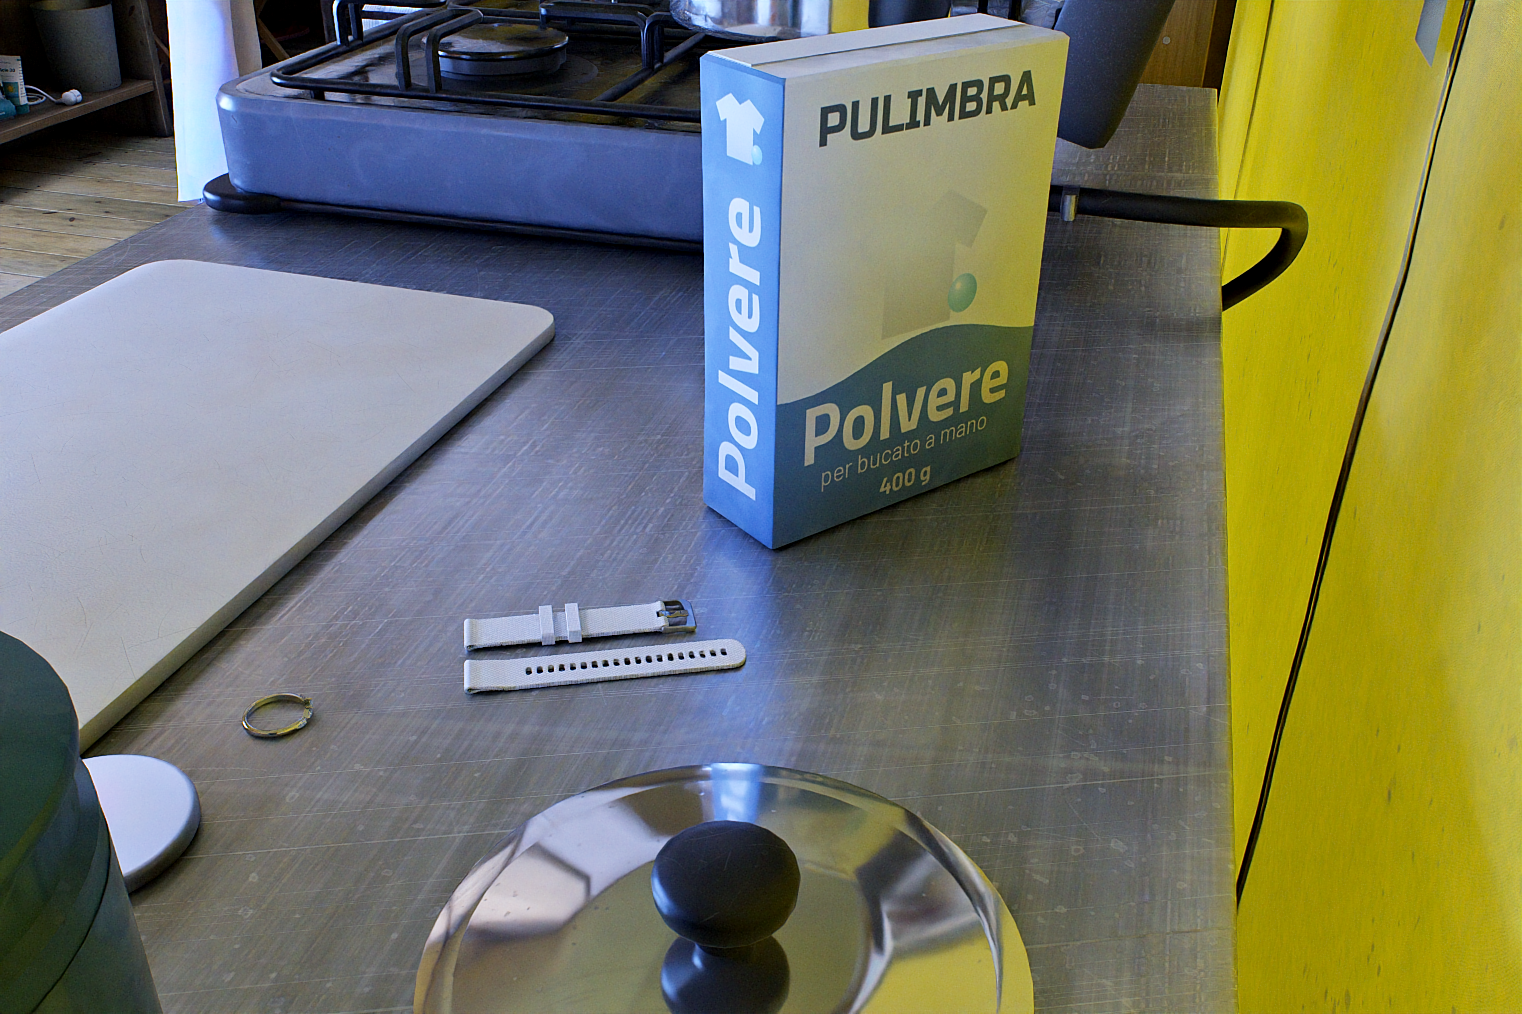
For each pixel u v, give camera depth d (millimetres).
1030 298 538
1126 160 967
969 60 467
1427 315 569
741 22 747
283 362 627
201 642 449
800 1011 308
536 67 852
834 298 475
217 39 2710
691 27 774
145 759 394
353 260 770
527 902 341
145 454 548
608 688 436
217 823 381
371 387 605
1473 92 546
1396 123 721
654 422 600
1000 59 475
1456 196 546
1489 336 466
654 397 622
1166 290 748
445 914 342
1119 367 658
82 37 3922
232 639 456
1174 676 446
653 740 414
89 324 662
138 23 4063
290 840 376
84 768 228
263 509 512
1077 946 347
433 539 513
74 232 3458
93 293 697
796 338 472
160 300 690
